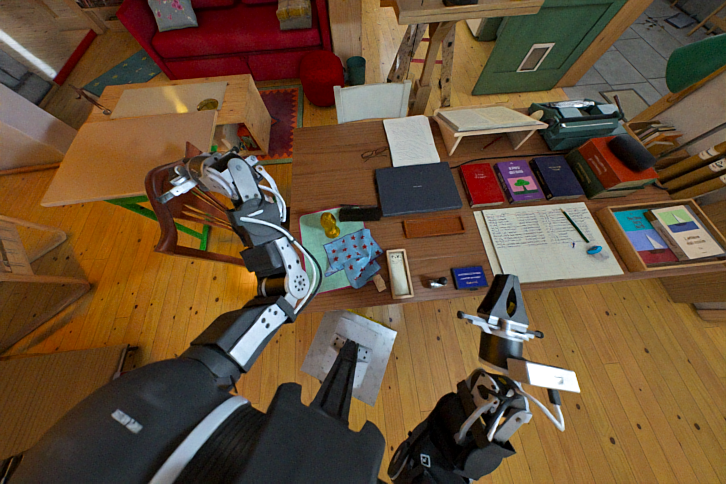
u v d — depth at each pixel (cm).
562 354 118.7
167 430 13.9
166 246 53.3
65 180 78.2
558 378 22.2
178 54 185.4
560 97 199.1
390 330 82.4
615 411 108.4
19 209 164.9
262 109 176.9
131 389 15.3
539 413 108.9
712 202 117.2
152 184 52.2
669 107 129.5
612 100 194.9
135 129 87.7
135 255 147.8
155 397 15.2
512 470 100.8
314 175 77.7
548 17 150.0
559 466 101.0
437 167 74.8
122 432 13.3
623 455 101.9
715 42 50.4
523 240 64.7
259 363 120.5
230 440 14.3
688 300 122.4
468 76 214.1
